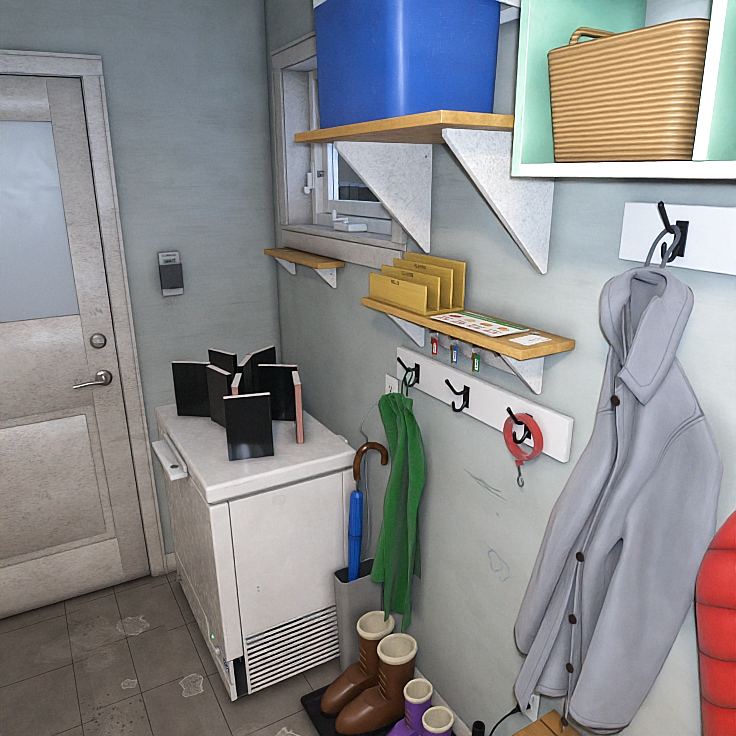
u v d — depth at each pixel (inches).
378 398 76.51
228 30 85.69
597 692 40.57
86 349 88.03
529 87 33.49
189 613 94.76
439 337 61.65
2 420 84.97
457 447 63.17
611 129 29.72
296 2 78.08
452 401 58.46
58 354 86.22
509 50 47.54
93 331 87.85
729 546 30.79
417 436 65.50
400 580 76.97
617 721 41.47
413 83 41.33
